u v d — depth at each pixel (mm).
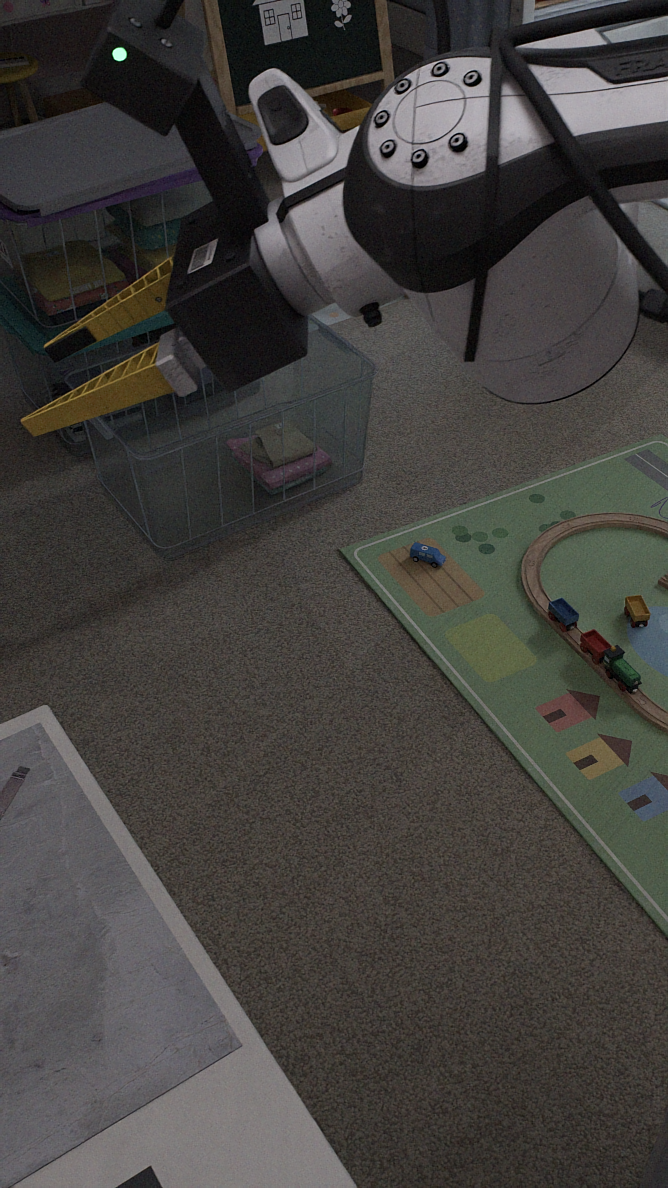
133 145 2648
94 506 2751
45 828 1051
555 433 2928
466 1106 1687
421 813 2073
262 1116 858
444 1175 1617
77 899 995
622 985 1821
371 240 489
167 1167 833
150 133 2699
